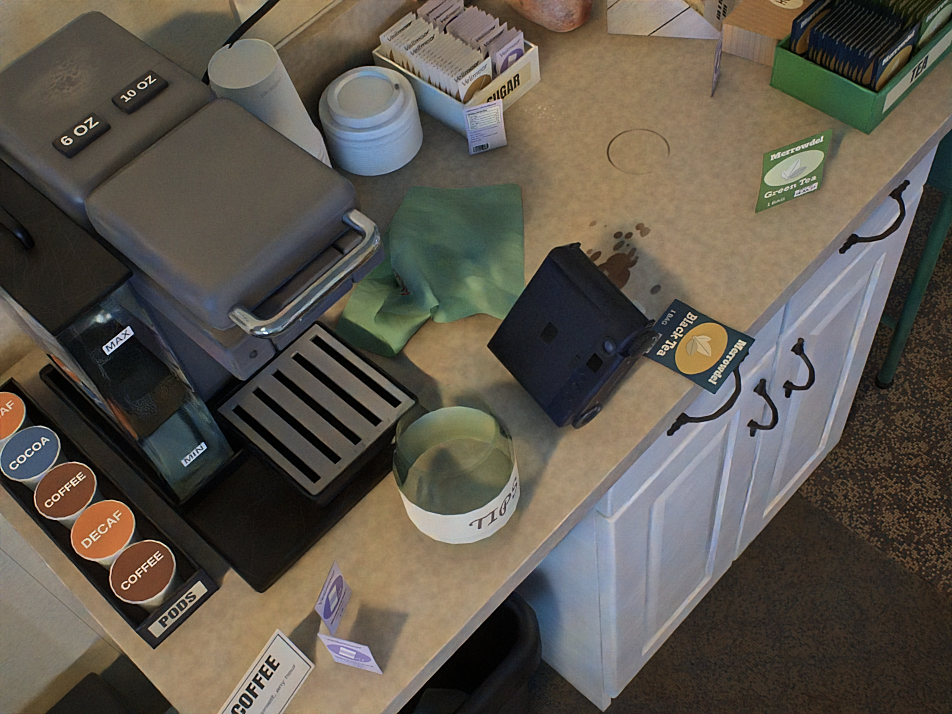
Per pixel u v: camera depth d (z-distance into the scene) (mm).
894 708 1637
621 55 1162
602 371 871
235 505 906
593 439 923
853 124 1067
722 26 1122
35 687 1382
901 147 1050
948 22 1061
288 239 684
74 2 900
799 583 1755
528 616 1341
